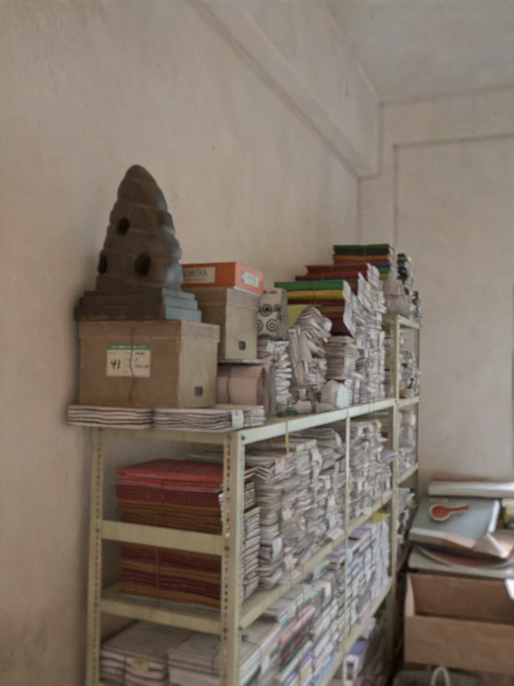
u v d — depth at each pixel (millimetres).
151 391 1762
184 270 2072
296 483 2162
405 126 4717
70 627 1870
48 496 1782
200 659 1781
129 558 1863
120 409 1744
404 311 3756
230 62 2826
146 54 2217
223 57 2763
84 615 1928
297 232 3635
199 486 1817
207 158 2633
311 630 2353
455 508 4046
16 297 1668
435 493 4230
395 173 4795
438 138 4626
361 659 3101
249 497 1932
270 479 1980
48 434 1780
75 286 1881
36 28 1728
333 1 3465
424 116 4666
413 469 4222
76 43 1879
